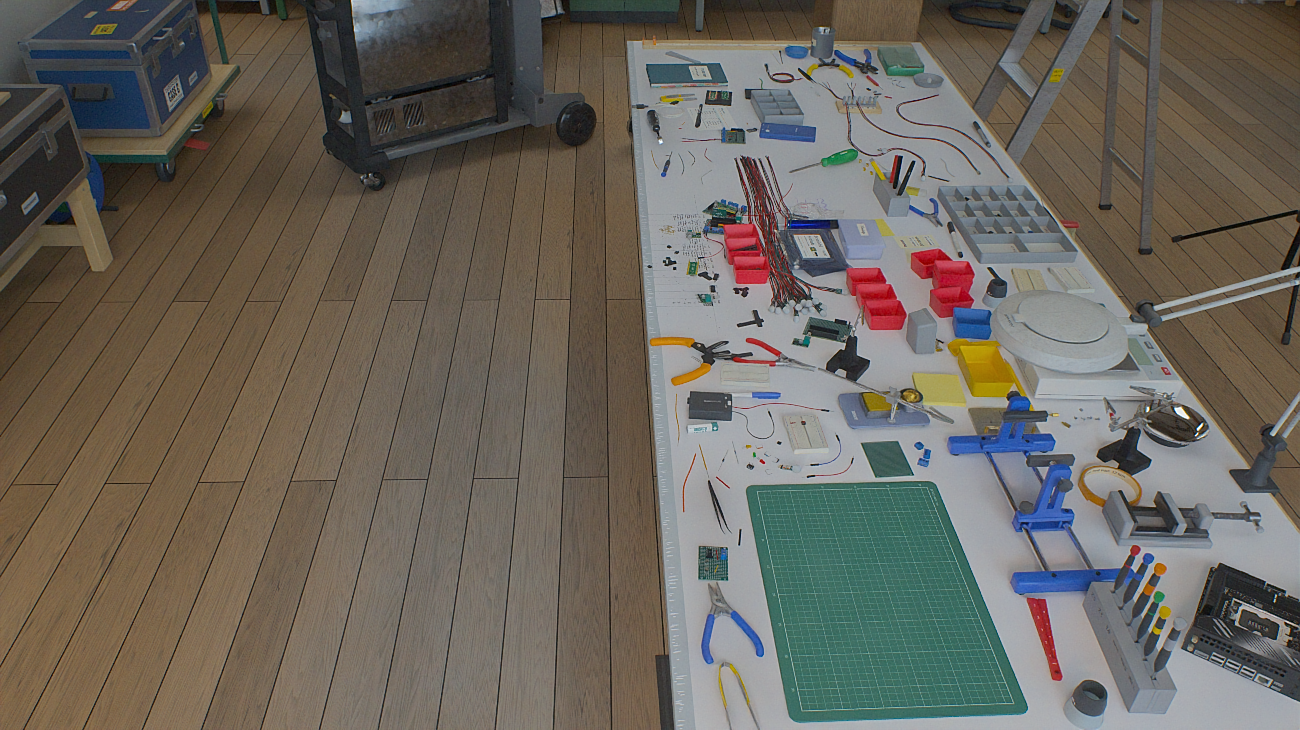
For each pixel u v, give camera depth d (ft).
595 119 13.961
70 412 9.140
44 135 9.895
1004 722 3.887
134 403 9.262
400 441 8.907
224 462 8.641
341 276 11.121
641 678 6.951
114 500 8.245
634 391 9.555
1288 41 18.297
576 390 9.549
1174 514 4.622
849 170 7.835
